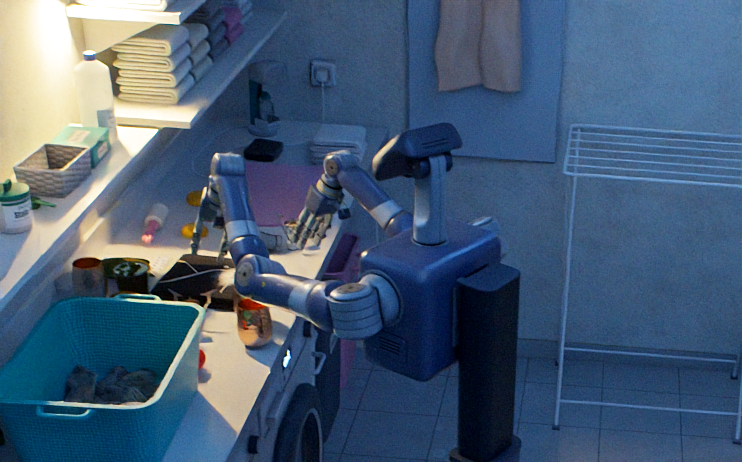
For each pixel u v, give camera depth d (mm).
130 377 3101
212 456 2906
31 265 2767
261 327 3278
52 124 3387
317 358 4395
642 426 4836
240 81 4696
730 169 4368
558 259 5001
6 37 3091
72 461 2785
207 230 3871
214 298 3475
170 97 3643
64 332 3073
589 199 4861
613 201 4859
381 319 2722
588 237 4944
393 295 2700
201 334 3372
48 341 2988
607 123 4698
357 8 4529
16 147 3189
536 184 4841
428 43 4549
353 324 2648
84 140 3238
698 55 4546
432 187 2690
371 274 2716
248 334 3279
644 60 4567
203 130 4612
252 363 3261
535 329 5173
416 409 4851
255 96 4552
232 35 4123
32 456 2779
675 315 5101
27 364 2878
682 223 4890
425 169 2663
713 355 5179
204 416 3043
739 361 5070
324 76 4597
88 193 3102
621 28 4512
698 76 4586
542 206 4887
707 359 5081
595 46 4551
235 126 4666
